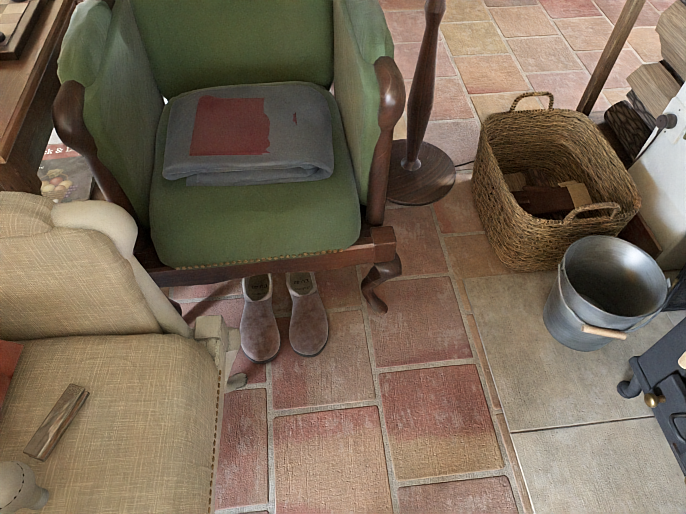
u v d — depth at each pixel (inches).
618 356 47.98
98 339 31.79
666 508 40.06
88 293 29.55
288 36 45.45
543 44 81.25
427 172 61.25
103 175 35.46
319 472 41.72
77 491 25.86
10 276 27.55
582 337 45.75
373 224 42.67
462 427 44.05
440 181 60.85
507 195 48.47
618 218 46.60
